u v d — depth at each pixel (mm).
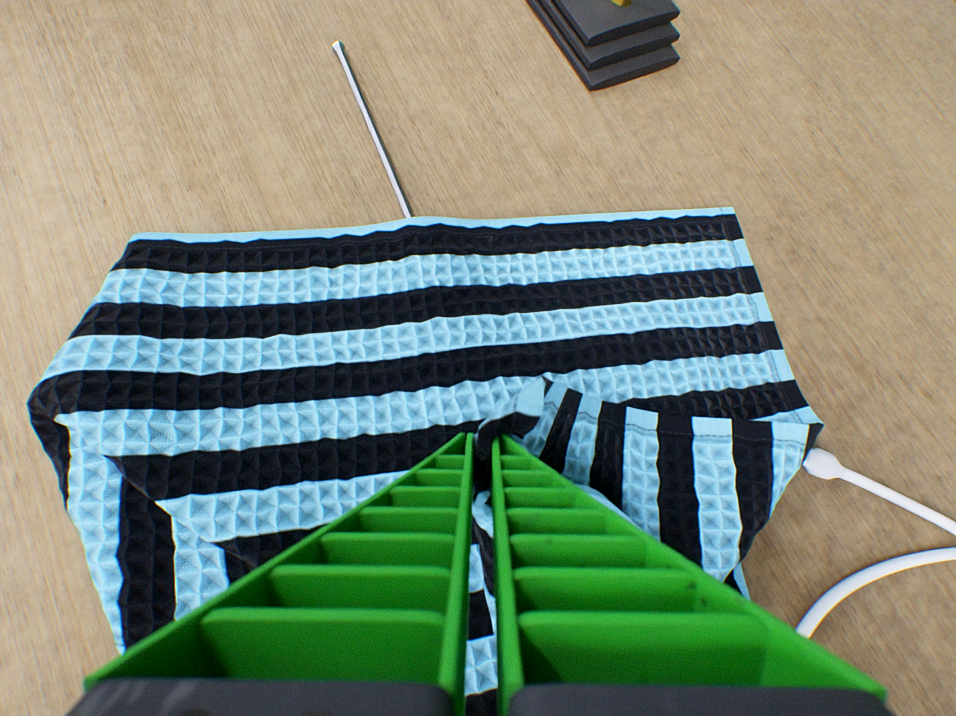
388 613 60
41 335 190
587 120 267
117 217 209
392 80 255
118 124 223
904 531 221
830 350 245
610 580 69
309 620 59
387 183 235
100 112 223
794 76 305
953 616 212
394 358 203
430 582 69
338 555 79
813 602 205
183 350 187
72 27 235
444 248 221
